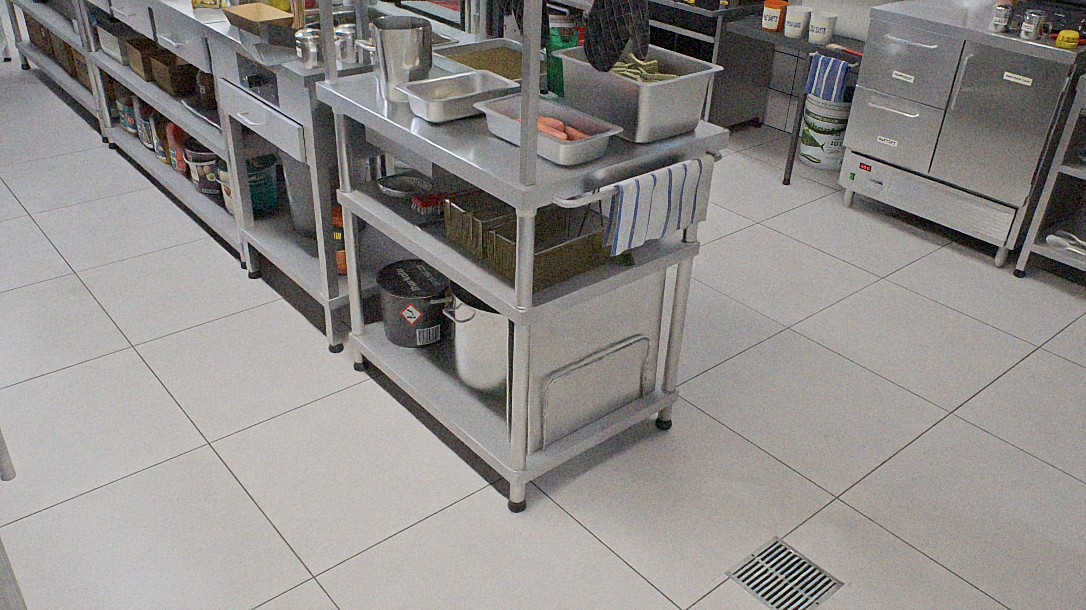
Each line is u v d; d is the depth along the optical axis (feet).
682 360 9.462
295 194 9.861
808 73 12.858
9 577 3.572
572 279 6.831
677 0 14.233
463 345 7.983
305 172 9.635
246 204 10.098
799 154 14.698
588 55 6.452
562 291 6.666
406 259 8.912
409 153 7.410
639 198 6.284
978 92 10.941
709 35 14.795
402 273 8.693
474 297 8.680
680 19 14.868
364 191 8.091
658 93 6.407
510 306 6.463
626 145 6.596
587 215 7.839
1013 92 10.627
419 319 8.474
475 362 7.960
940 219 11.892
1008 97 10.688
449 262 6.987
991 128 10.952
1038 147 10.599
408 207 7.833
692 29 15.107
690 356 9.534
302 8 8.689
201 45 9.526
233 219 11.153
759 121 15.926
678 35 16.831
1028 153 10.707
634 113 6.480
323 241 8.628
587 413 7.691
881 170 12.338
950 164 11.489
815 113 14.028
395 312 8.466
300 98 8.007
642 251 7.286
